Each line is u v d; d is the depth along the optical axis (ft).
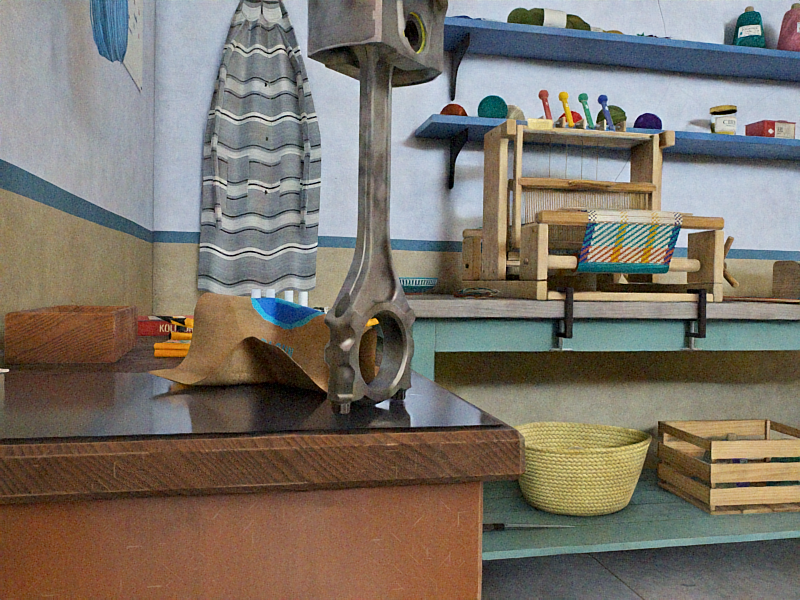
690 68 7.662
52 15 3.351
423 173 7.215
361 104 1.474
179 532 1.243
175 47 6.673
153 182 6.621
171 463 1.181
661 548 7.072
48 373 1.999
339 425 1.309
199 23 6.713
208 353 1.885
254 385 1.790
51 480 1.142
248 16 6.594
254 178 6.656
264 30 6.686
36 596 1.195
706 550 7.038
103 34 3.120
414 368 5.043
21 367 2.122
